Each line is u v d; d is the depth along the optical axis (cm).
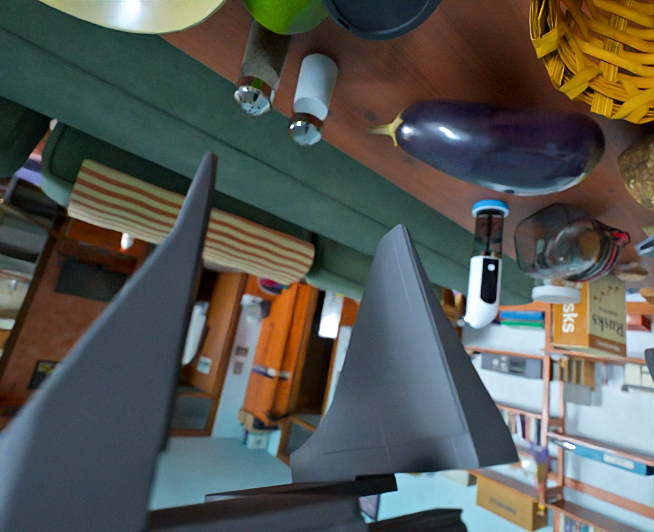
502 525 261.6
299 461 15.3
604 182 43.0
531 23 16.9
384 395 11.6
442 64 30.9
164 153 48.4
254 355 585.1
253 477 422.2
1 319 625.5
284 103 40.2
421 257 73.2
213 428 545.4
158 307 6.2
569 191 46.4
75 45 36.2
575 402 235.7
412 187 53.5
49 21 34.8
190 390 628.5
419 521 7.8
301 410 582.7
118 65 38.5
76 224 424.1
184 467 411.7
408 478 333.7
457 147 31.5
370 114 39.2
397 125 34.8
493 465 9.0
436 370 10.0
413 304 11.1
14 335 413.4
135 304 6.0
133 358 5.6
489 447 9.2
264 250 67.1
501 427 9.8
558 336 72.2
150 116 42.1
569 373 239.8
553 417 247.0
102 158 54.1
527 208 53.0
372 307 12.8
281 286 555.1
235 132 46.5
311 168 53.4
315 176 54.1
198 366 607.6
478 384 10.2
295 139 31.7
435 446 9.7
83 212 54.3
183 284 6.7
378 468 11.4
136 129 43.6
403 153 45.3
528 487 246.2
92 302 463.7
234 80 38.1
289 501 7.1
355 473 12.2
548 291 59.2
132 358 5.6
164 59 41.2
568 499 235.8
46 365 429.1
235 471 429.4
